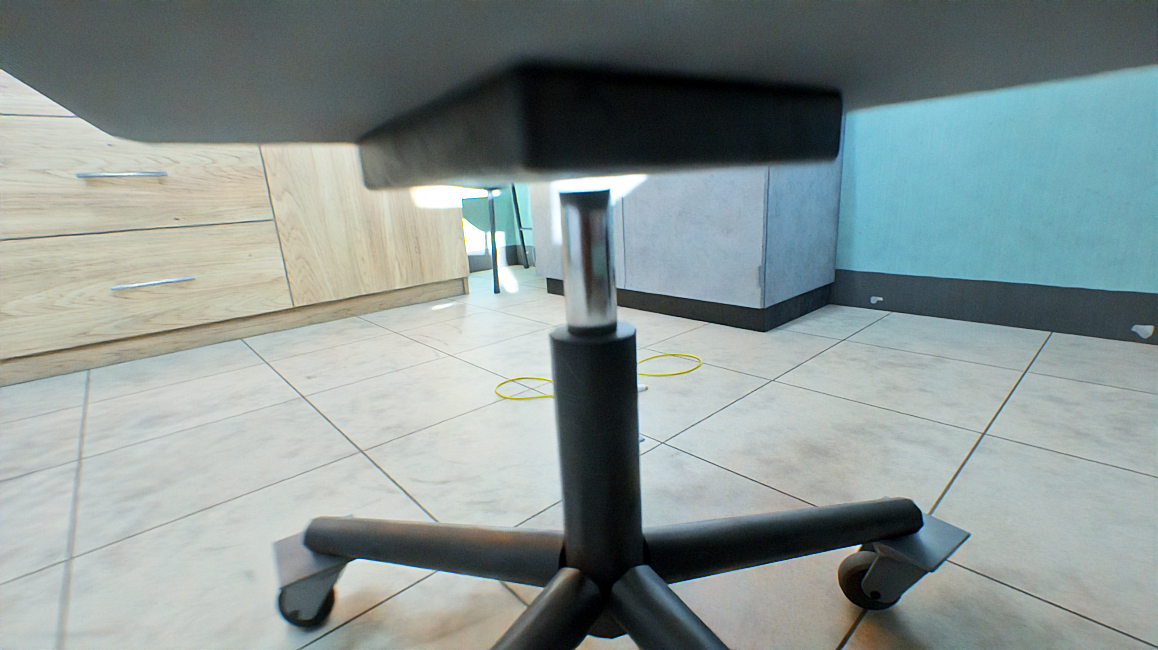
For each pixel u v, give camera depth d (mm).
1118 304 1085
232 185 1417
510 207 2608
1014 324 1221
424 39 131
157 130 257
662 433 804
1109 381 899
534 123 159
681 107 191
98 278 1265
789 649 426
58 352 1261
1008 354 1052
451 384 1060
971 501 600
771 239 1219
